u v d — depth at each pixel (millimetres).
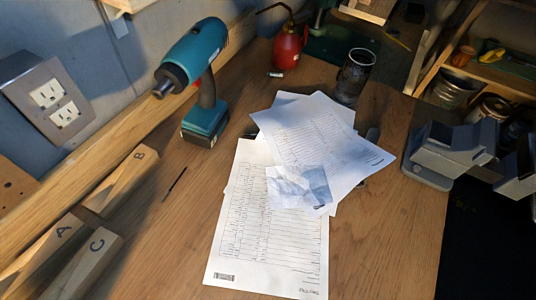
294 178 568
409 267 487
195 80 437
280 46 719
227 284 446
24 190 393
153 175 549
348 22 1141
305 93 724
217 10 659
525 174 482
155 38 522
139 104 537
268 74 743
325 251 489
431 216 548
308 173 578
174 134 611
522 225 1550
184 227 494
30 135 392
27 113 325
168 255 465
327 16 1155
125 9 291
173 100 625
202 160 578
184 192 533
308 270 468
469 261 1406
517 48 1696
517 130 1623
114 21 424
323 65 800
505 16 1614
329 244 498
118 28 435
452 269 1375
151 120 586
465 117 1847
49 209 452
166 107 613
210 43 444
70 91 361
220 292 439
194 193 534
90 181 507
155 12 495
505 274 1383
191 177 553
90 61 424
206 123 553
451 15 1739
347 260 485
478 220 1545
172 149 588
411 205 559
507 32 1663
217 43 458
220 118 588
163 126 622
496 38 1711
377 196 564
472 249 1444
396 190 576
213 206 522
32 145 401
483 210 1585
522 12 1565
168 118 636
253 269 462
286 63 753
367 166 543
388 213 544
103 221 488
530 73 1552
